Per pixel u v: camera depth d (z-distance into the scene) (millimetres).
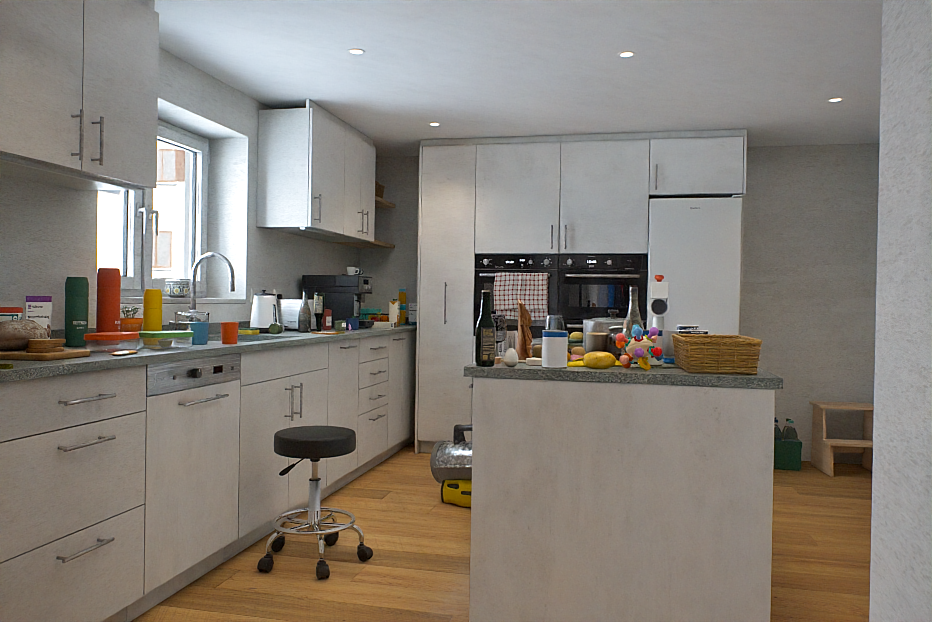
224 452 2898
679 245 4795
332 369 3941
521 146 5042
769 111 4321
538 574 2119
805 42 3184
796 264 5217
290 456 2914
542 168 5011
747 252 5289
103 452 2227
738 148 4731
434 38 3212
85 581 2163
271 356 3265
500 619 2145
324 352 3833
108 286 2805
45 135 2295
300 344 3484
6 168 2430
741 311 4797
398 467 4793
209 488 2798
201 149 4127
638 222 4871
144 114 2759
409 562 3060
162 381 2503
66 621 2092
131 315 3228
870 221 5110
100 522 2222
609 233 4914
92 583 2191
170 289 3648
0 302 2554
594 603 2084
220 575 2881
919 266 676
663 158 4834
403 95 4114
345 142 4697
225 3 2868
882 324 772
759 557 1986
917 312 679
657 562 2046
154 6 2838
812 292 5195
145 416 2418
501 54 3405
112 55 2584
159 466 2496
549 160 5000
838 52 3302
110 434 2256
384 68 3640
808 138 4996
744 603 1995
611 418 2072
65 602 2087
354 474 4465
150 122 2794
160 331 2732
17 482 1914
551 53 3380
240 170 4193
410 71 3681
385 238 5895
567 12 2899
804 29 3035
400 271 5868
